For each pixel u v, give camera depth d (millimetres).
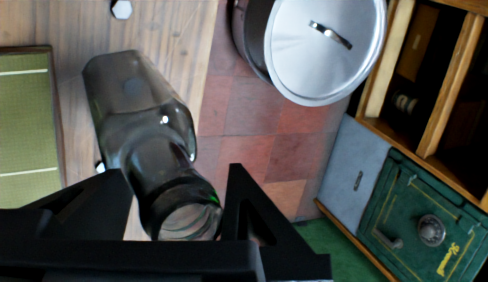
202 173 1416
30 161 212
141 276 82
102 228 124
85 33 201
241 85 1311
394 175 1361
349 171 1582
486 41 1132
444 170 1204
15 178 213
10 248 88
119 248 85
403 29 1391
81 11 194
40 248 87
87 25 200
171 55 231
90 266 83
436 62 1494
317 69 1098
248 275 80
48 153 216
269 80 1196
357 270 1567
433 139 1263
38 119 204
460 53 1098
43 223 93
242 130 1405
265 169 1551
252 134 1435
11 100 191
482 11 1007
